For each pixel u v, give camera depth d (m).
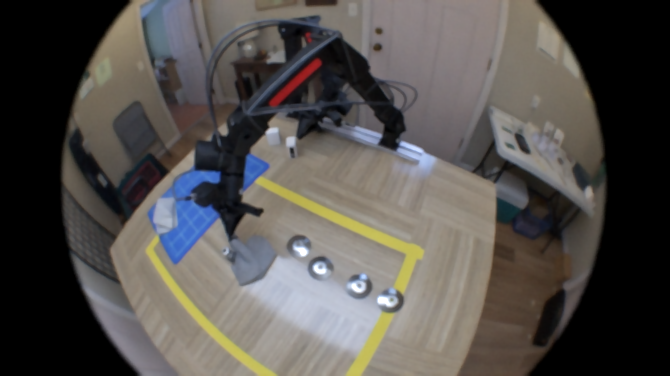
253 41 1.610
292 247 0.478
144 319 0.298
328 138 0.746
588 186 0.520
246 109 0.319
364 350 0.324
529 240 1.185
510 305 0.886
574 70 0.402
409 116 1.671
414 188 0.593
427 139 1.732
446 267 0.432
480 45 0.915
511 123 0.998
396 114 0.556
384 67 1.451
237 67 1.718
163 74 2.505
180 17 1.542
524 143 0.824
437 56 1.170
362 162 0.664
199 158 0.325
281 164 0.668
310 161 0.672
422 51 1.198
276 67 1.541
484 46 0.901
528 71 0.789
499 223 1.339
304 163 0.667
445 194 0.574
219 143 0.344
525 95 0.926
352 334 0.350
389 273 0.437
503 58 0.867
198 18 1.593
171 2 1.297
